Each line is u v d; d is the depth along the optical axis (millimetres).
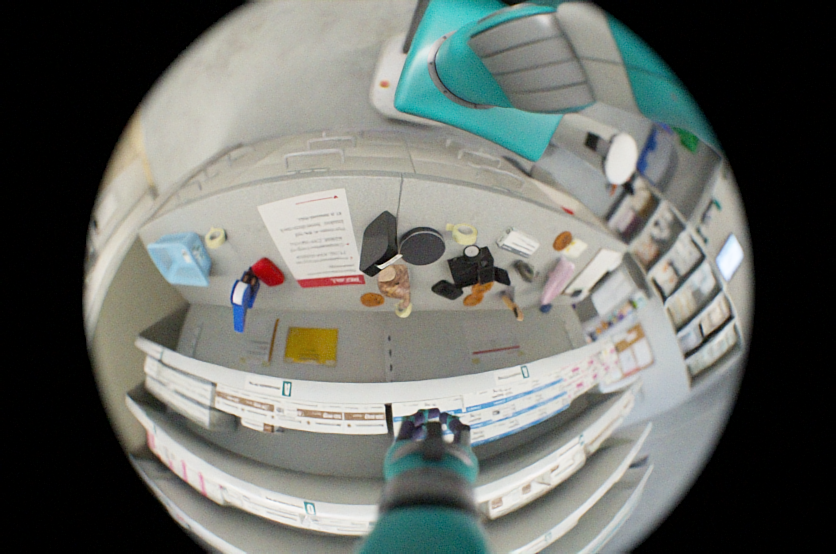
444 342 670
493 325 744
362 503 205
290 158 419
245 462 240
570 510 165
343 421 345
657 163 526
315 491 222
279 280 451
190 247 255
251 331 538
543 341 738
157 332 258
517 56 52
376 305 643
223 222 295
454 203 381
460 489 66
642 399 943
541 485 284
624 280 1161
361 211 371
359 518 164
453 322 725
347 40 353
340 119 766
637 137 577
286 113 628
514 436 489
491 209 398
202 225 272
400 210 383
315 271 490
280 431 319
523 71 63
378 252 315
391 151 509
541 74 57
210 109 316
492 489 223
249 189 263
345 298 611
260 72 323
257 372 467
